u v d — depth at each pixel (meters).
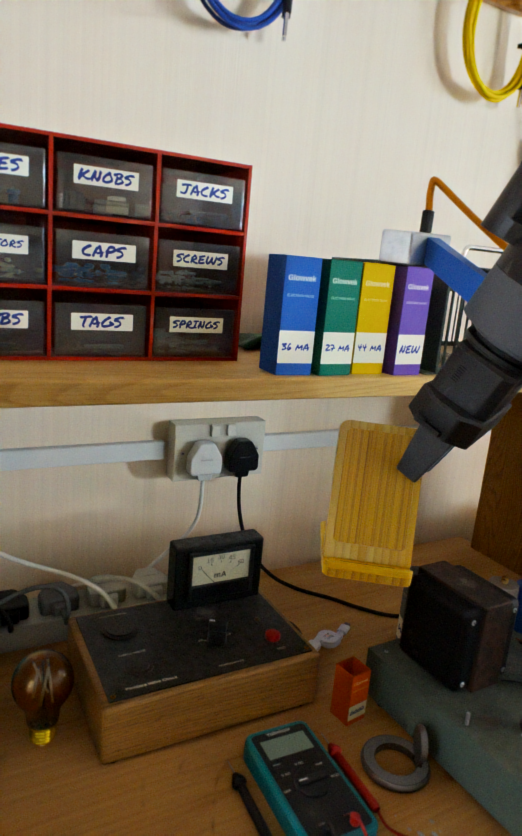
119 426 0.876
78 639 0.694
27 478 0.833
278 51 0.852
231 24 0.770
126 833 0.545
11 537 0.843
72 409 0.839
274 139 0.880
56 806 0.565
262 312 0.938
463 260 0.479
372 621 0.908
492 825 0.585
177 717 0.632
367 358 0.669
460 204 0.494
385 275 0.653
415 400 0.478
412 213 1.023
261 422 0.944
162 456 0.901
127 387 0.533
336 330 0.634
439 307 0.703
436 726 0.639
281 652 0.699
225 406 0.947
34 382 0.497
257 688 0.674
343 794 0.573
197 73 0.809
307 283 0.608
